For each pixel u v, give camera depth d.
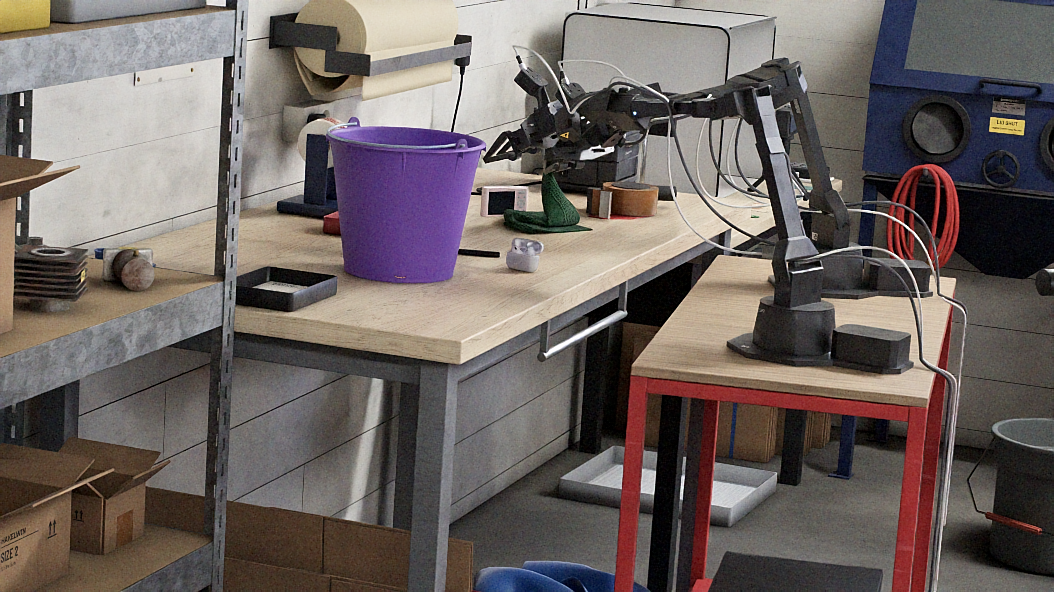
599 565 5.740
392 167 4.074
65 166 4.095
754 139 6.299
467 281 4.191
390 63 4.766
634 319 5.487
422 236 4.120
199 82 4.491
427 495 3.841
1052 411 6.920
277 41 4.733
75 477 3.678
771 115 4.240
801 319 4.175
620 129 4.568
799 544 6.004
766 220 5.746
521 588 5.218
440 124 5.581
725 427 6.726
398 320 3.860
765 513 6.244
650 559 5.476
